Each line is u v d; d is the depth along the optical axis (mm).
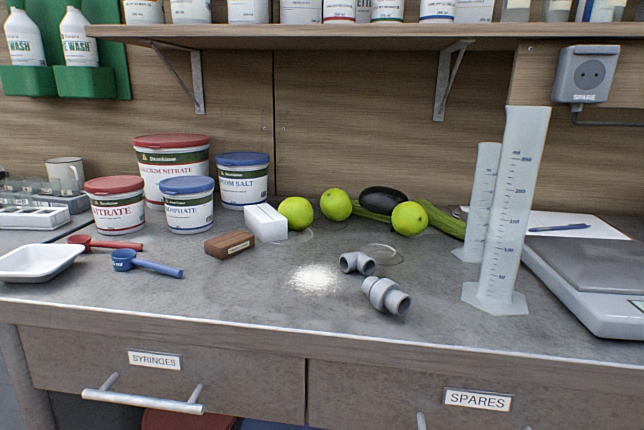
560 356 402
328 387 488
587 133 831
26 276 502
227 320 453
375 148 910
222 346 460
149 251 637
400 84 856
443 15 624
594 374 399
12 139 1048
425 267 597
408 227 683
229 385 512
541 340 427
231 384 511
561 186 874
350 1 648
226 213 833
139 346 513
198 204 699
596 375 399
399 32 609
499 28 587
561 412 448
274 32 637
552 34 579
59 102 993
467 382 454
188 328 459
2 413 717
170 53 910
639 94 611
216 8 862
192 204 693
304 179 961
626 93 613
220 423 827
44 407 602
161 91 943
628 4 748
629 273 502
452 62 826
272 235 681
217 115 941
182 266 586
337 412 499
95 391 499
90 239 629
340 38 646
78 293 506
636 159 833
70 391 562
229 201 850
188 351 503
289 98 902
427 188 922
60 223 740
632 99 615
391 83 858
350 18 658
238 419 1065
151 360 515
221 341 458
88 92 862
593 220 815
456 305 494
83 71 847
